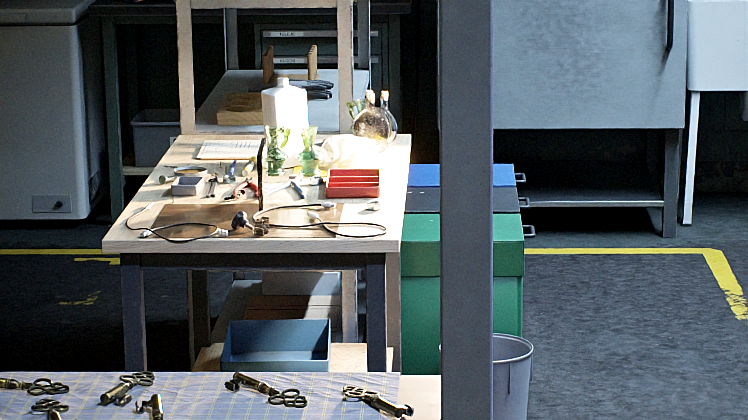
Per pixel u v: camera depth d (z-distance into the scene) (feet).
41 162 23.136
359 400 8.610
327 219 12.731
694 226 23.104
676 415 16.482
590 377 17.523
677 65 21.845
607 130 24.795
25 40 22.781
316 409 8.498
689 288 20.413
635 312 19.556
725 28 22.426
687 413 16.528
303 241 12.217
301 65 22.893
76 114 22.990
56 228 23.423
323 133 15.800
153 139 23.709
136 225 12.651
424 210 17.154
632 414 16.521
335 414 8.430
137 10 22.660
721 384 17.279
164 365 18.036
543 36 21.831
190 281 16.151
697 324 19.115
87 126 23.451
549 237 22.665
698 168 24.865
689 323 19.152
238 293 19.035
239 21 22.790
